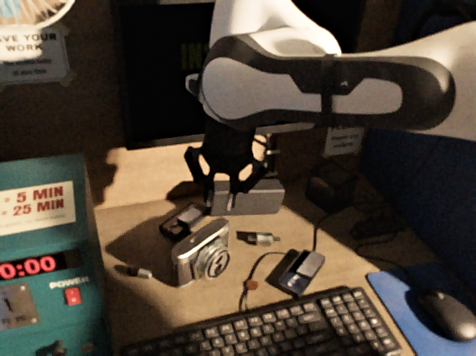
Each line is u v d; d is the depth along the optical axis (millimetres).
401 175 979
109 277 819
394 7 898
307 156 1066
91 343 624
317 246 911
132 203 991
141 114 770
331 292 816
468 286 833
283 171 1072
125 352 678
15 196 567
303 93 398
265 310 752
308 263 837
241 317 739
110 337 664
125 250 876
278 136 1004
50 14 715
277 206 971
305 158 1068
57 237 512
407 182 963
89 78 796
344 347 704
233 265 858
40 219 535
